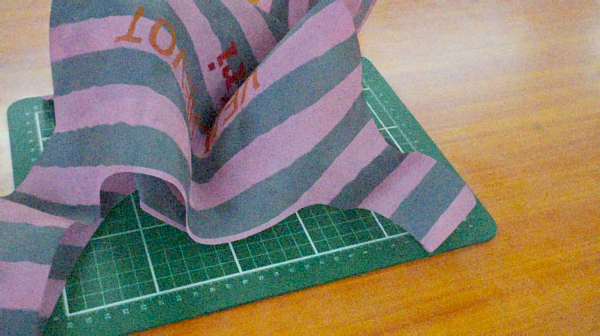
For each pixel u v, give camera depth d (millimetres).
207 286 376
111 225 401
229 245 400
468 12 656
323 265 396
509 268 413
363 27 613
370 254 406
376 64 569
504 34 631
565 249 430
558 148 509
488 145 502
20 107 473
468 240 423
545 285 406
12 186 420
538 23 654
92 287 367
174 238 399
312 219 423
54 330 345
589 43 635
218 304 367
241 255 395
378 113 513
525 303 394
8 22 557
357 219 427
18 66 513
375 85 541
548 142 513
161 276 377
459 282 401
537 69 590
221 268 386
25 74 507
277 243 405
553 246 431
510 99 551
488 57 597
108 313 356
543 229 442
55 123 465
